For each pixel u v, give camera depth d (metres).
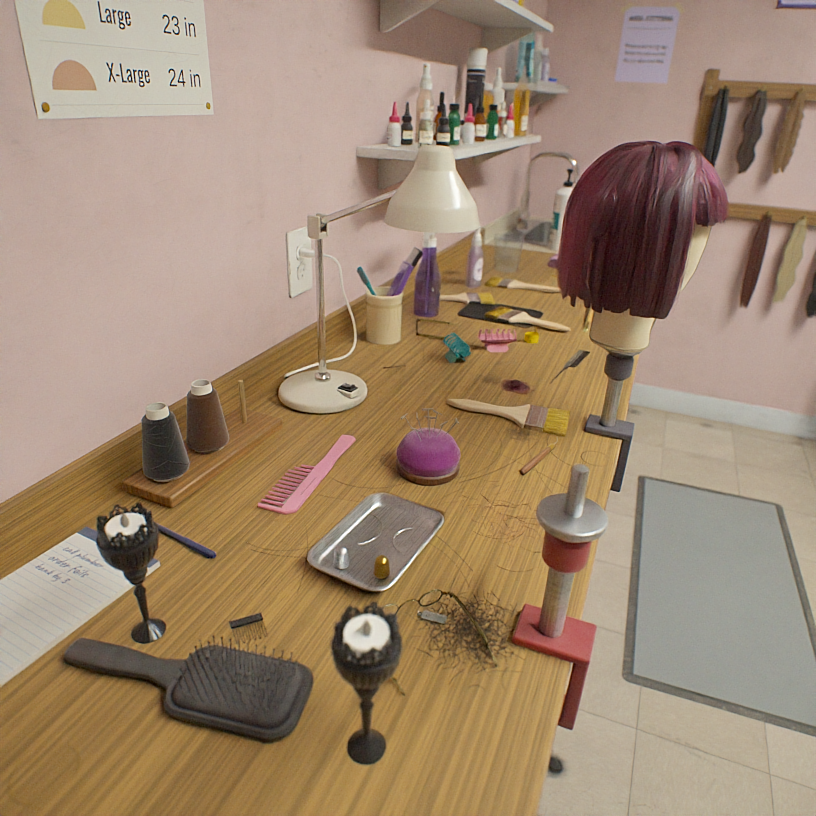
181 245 0.914
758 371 2.897
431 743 0.535
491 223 2.444
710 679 1.651
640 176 0.823
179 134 0.865
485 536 0.792
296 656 0.613
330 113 1.219
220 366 1.059
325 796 0.490
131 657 0.587
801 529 2.273
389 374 1.239
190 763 0.510
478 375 1.251
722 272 2.786
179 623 0.645
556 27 2.644
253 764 0.511
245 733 0.527
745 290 2.706
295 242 1.188
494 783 0.504
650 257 0.836
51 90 0.675
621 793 1.373
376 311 1.350
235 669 0.563
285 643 0.627
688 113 2.588
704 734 1.510
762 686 1.635
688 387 3.053
